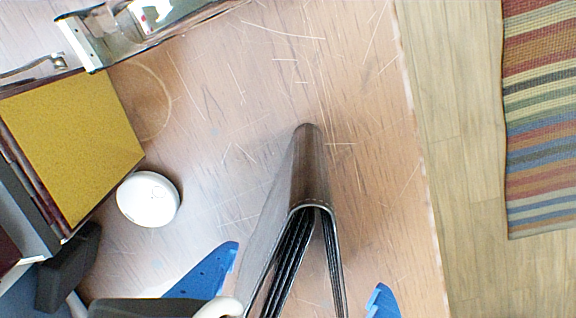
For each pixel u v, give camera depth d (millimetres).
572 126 1086
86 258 234
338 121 207
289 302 272
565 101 1052
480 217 1246
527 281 1370
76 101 162
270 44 189
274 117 207
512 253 1312
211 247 250
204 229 244
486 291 1398
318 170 153
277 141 214
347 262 253
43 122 140
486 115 1084
